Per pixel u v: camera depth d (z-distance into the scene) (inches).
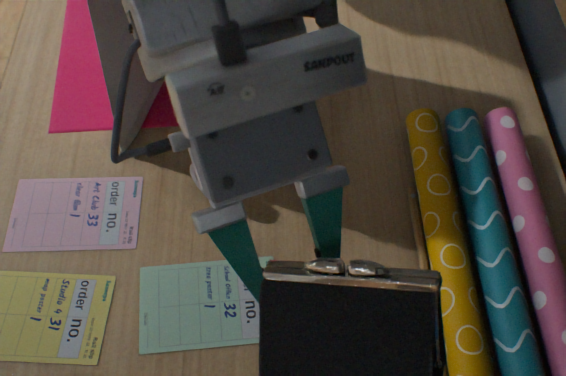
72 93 39.29
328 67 13.61
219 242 17.44
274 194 35.34
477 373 28.04
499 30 43.34
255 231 33.96
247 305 31.51
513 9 46.05
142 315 31.10
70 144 37.05
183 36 14.68
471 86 40.31
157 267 32.60
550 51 40.19
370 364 16.34
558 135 39.20
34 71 40.31
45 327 30.66
